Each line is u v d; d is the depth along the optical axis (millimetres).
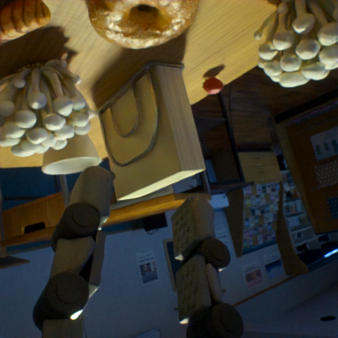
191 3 265
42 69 343
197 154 390
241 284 5630
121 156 467
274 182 6299
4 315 3451
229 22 351
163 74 396
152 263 4693
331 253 6943
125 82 430
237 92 3271
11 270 3608
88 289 104
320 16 288
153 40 301
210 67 443
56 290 99
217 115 3835
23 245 3738
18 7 249
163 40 304
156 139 402
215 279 129
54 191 4126
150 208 1543
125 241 4539
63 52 338
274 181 6217
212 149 5533
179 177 407
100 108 485
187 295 129
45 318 102
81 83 407
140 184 435
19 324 3510
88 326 3930
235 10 333
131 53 367
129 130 446
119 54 364
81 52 344
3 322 3428
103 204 127
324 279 7165
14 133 315
